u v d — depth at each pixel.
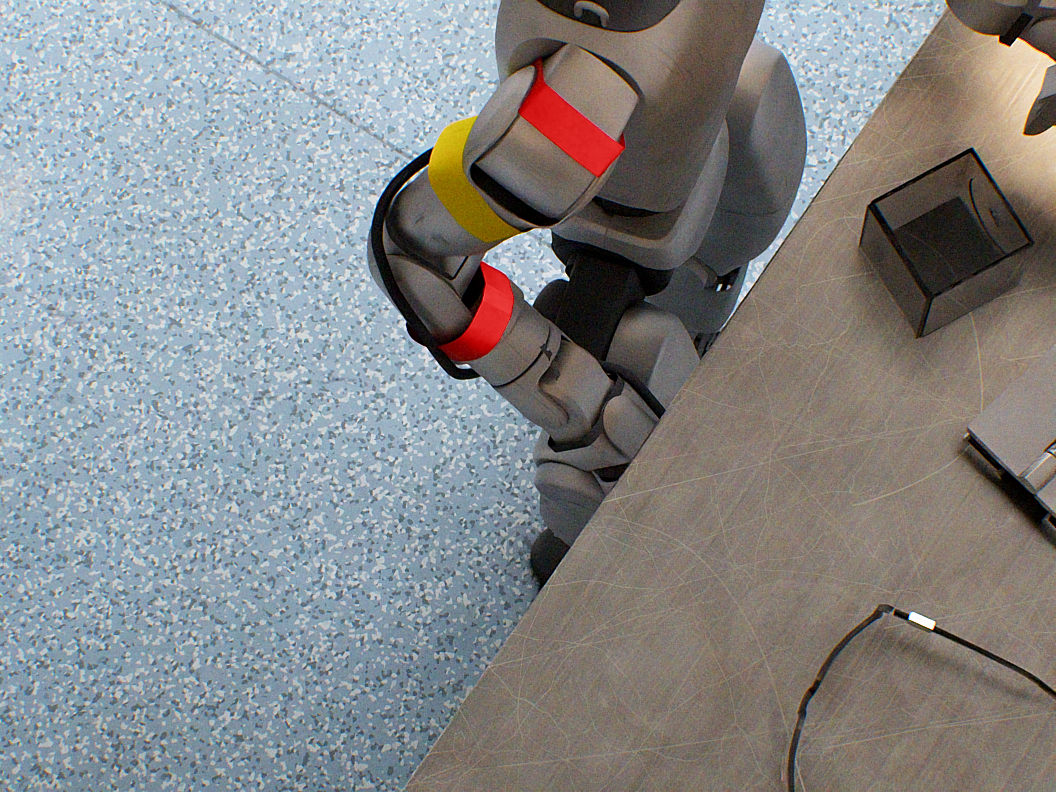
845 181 1.848
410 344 2.780
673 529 1.778
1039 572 1.761
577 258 2.032
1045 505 1.746
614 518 1.782
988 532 1.770
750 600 1.762
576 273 2.029
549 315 2.039
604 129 1.639
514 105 1.626
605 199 1.975
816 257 1.832
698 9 1.662
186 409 2.767
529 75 1.639
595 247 2.023
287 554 2.716
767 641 1.753
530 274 2.798
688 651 1.753
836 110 2.842
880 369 1.806
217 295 2.803
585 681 1.749
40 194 2.845
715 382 1.808
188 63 2.885
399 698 2.668
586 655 1.754
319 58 2.881
